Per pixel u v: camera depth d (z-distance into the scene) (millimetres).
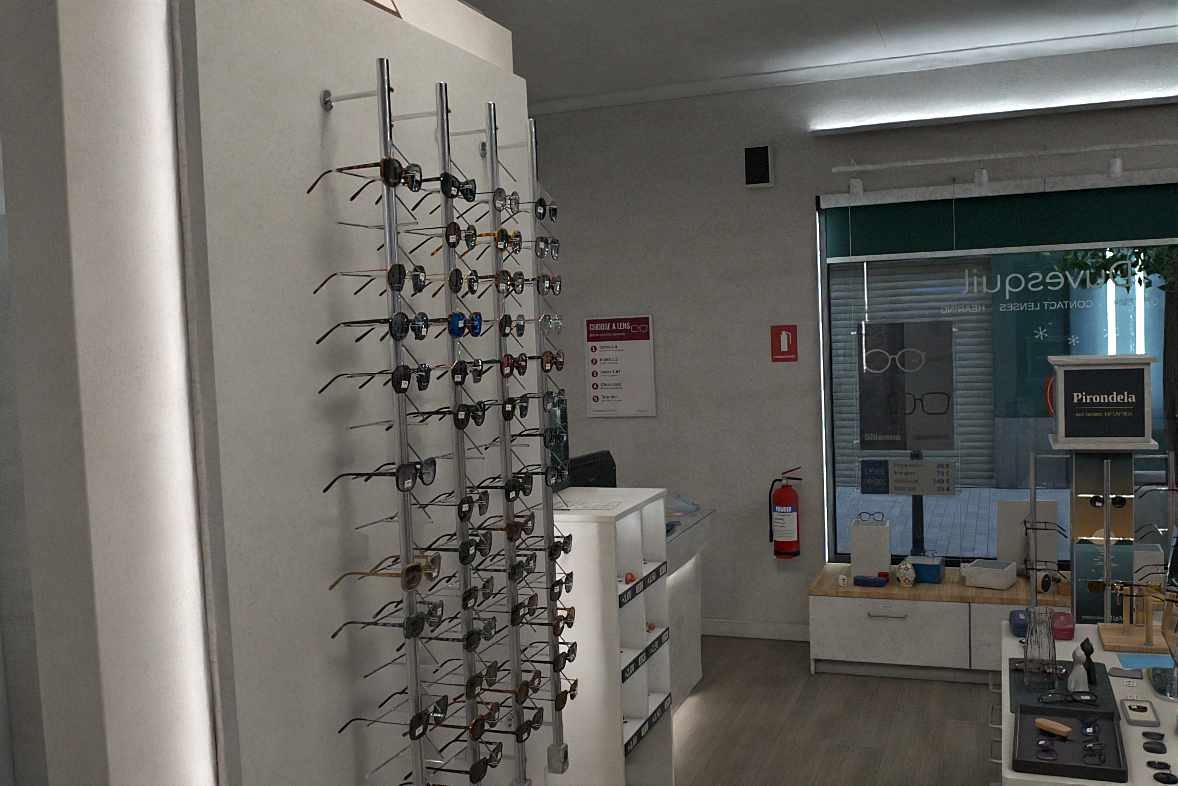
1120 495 3574
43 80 1402
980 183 5292
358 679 1864
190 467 1611
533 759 2548
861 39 5298
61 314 1417
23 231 1433
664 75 5918
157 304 1552
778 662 5769
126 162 1498
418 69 2094
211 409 1542
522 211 2327
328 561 1788
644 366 6369
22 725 3816
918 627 5322
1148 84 5304
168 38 1578
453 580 2194
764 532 6187
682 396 6309
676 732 4829
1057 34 5307
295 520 1706
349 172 1865
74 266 1410
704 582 6339
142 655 1511
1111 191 5405
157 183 1555
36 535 1463
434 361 2137
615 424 6474
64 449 1432
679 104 6193
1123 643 2907
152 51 1547
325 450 1786
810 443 6055
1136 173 5322
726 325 6184
